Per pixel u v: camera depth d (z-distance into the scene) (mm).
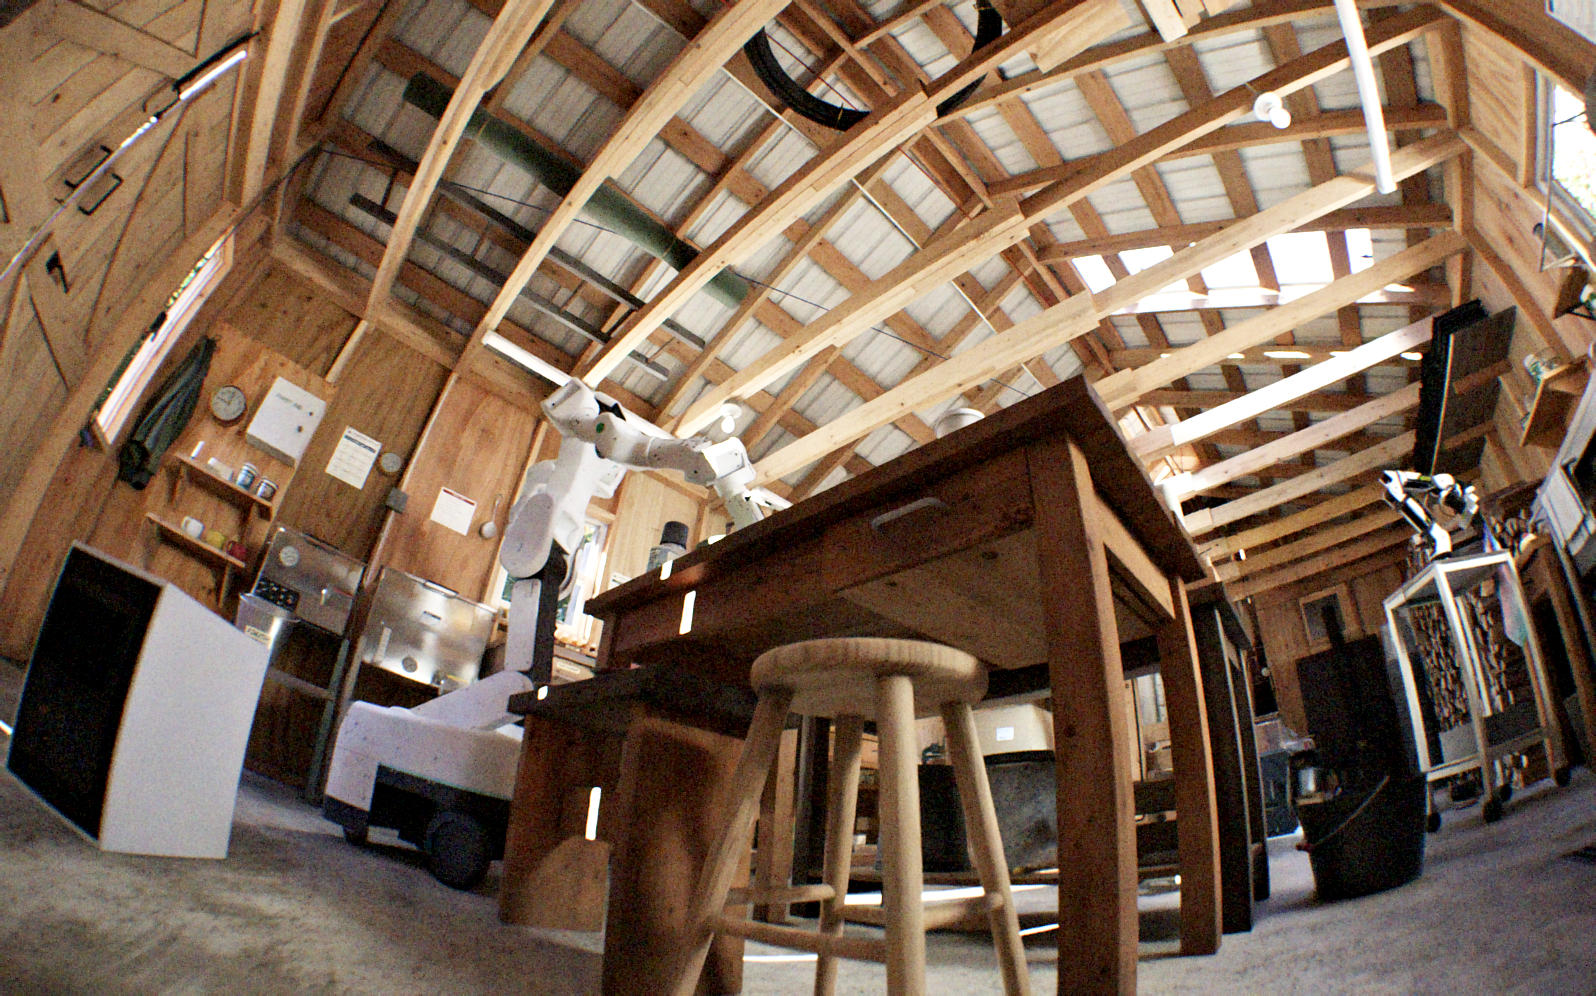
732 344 3749
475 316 3063
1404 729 2853
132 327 1201
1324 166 2093
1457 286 1963
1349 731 4251
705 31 2399
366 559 2394
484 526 2892
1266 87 1485
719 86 2755
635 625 1291
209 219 1488
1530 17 592
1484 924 327
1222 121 1614
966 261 2320
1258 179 2445
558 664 2373
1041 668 1348
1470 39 952
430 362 2950
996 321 4151
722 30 1549
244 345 2015
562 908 888
